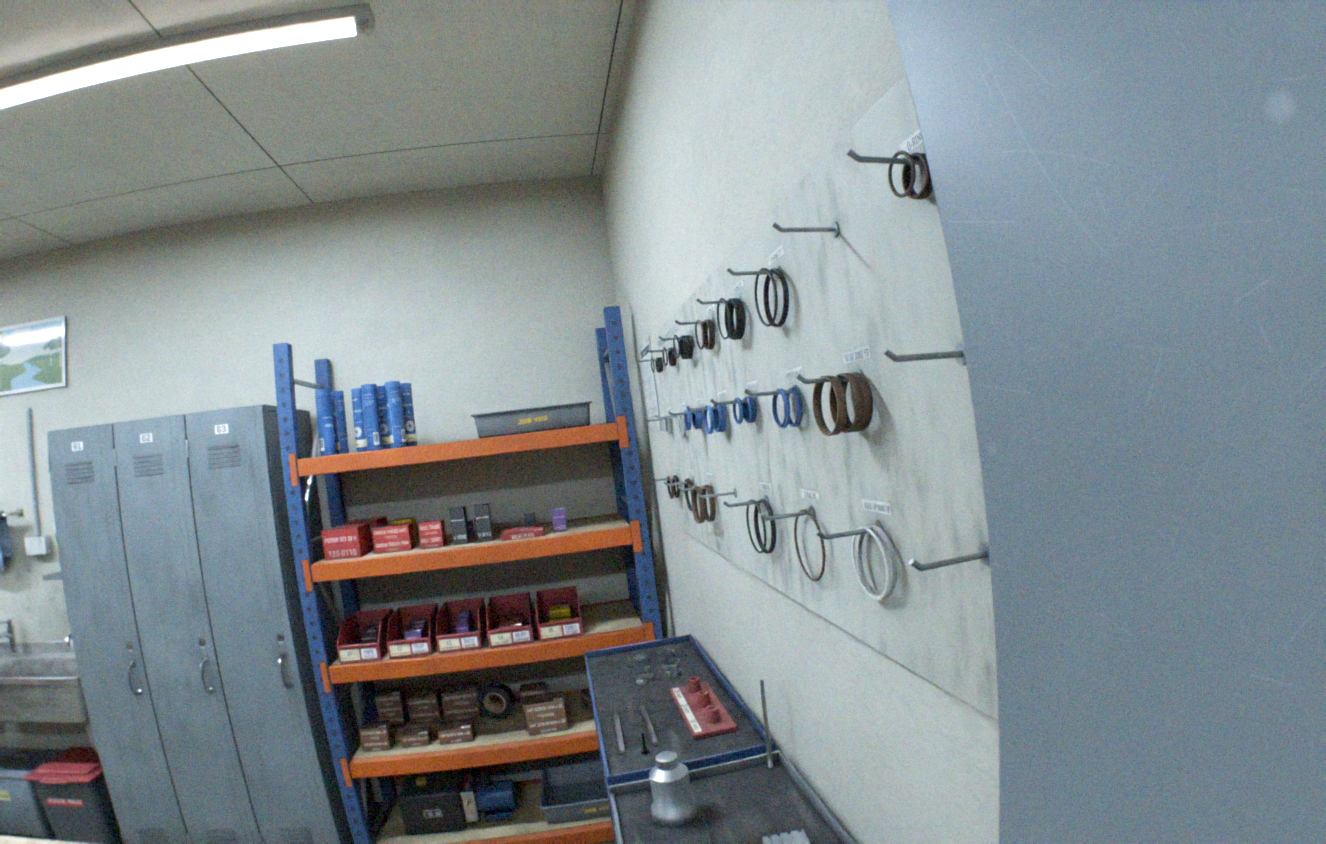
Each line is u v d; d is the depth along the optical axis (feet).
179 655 5.979
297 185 7.481
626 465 7.014
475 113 6.603
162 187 6.620
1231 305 0.418
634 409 8.137
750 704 4.143
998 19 0.596
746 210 3.168
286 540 6.552
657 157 5.055
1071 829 0.579
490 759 6.476
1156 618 0.499
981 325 0.698
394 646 6.524
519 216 8.592
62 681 5.830
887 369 1.966
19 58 3.733
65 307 7.366
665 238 5.133
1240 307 0.411
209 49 4.283
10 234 6.563
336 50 4.988
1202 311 0.444
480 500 8.195
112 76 4.153
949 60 0.677
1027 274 0.624
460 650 6.658
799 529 2.872
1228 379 0.427
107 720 5.721
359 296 8.142
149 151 5.769
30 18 3.388
